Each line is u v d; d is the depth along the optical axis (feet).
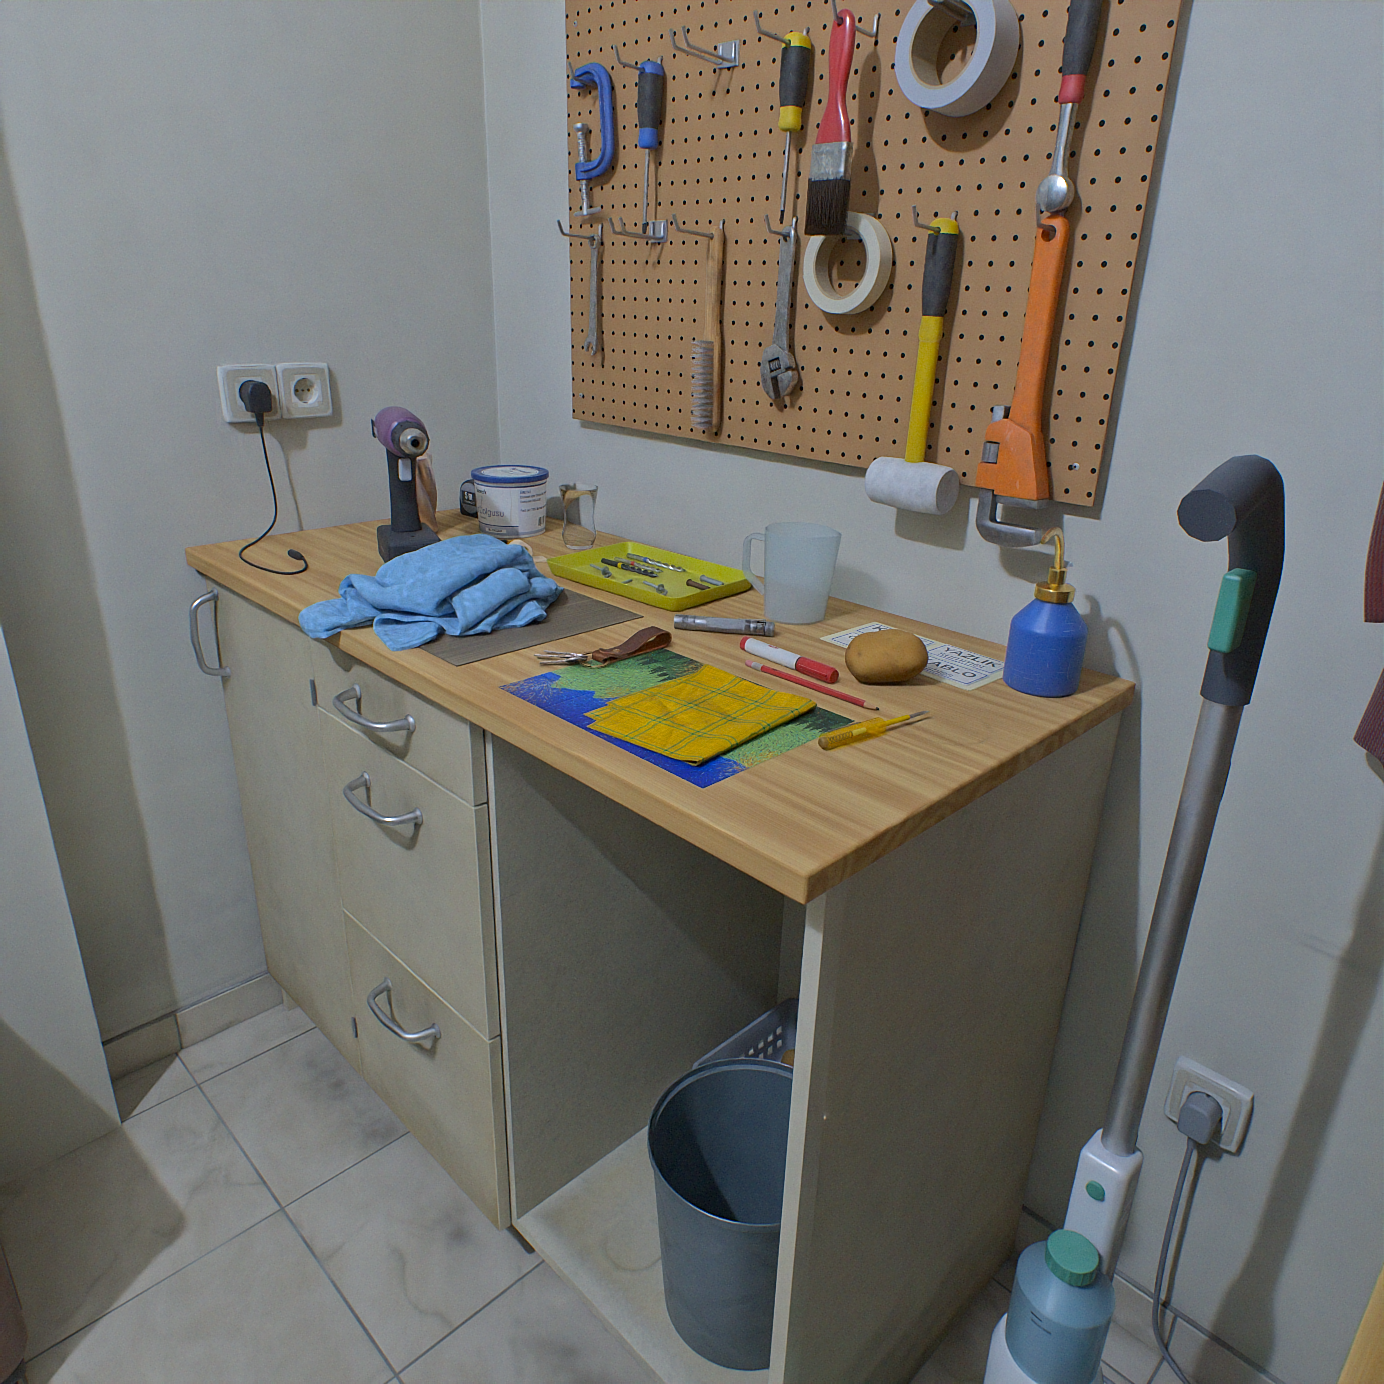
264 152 4.723
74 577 4.655
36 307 4.265
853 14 3.475
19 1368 3.848
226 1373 4.017
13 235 4.142
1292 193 2.915
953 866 2.954
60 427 4.449
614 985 4.335
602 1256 4.160
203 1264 4.456
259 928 5.852
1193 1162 3.899
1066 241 3.279
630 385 5.023
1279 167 2.922
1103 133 3.171
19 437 4.351
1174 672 3.495
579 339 5.218
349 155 5.000
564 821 3.835
